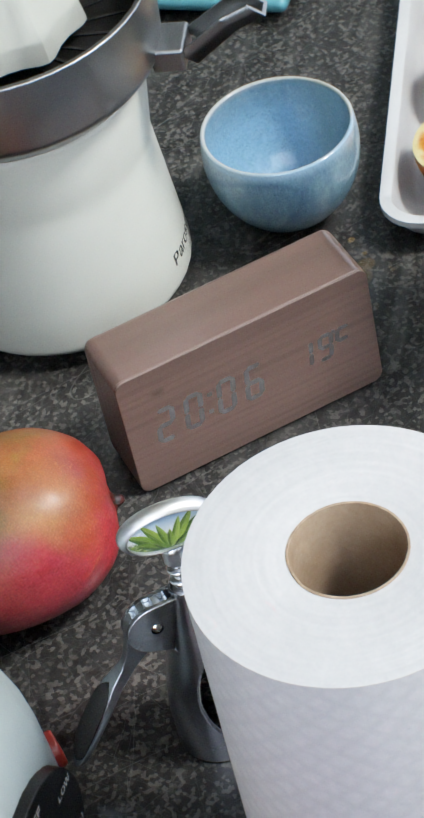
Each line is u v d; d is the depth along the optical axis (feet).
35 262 3.911
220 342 3.691
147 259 4.012
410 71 4.439
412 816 2.737
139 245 3.983
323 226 4.232
